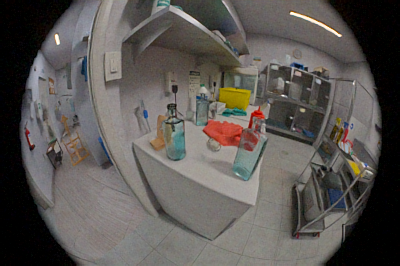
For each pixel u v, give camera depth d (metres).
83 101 0.831
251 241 0.557
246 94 0.880
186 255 0.480
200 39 0.375
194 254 0.493
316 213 0.372
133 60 0.358
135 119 0.477
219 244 0.577
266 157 1.619
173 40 0.375
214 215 0.341
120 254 0.316
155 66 0.480
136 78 0.413
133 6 0.200
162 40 0.359
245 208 0.237
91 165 1.155
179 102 0.744
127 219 0.674
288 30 1.217
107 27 0.180
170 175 0.364
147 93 0.497
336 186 0.363
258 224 0.700
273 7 0.715
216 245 0.570
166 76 0.546
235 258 0.434
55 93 1.226
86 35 0.400
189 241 0.603
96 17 0.110
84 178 0.895
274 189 1.046
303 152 1.664
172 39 0.361
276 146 1.908
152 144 0.413
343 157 0.277
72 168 0.930
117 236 0.471
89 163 1.177
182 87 0.724
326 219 0.357
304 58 1.580
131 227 0.613
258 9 0.947
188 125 0.634
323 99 1.456
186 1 0.308
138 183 0.566
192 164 0.354
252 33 2.052
